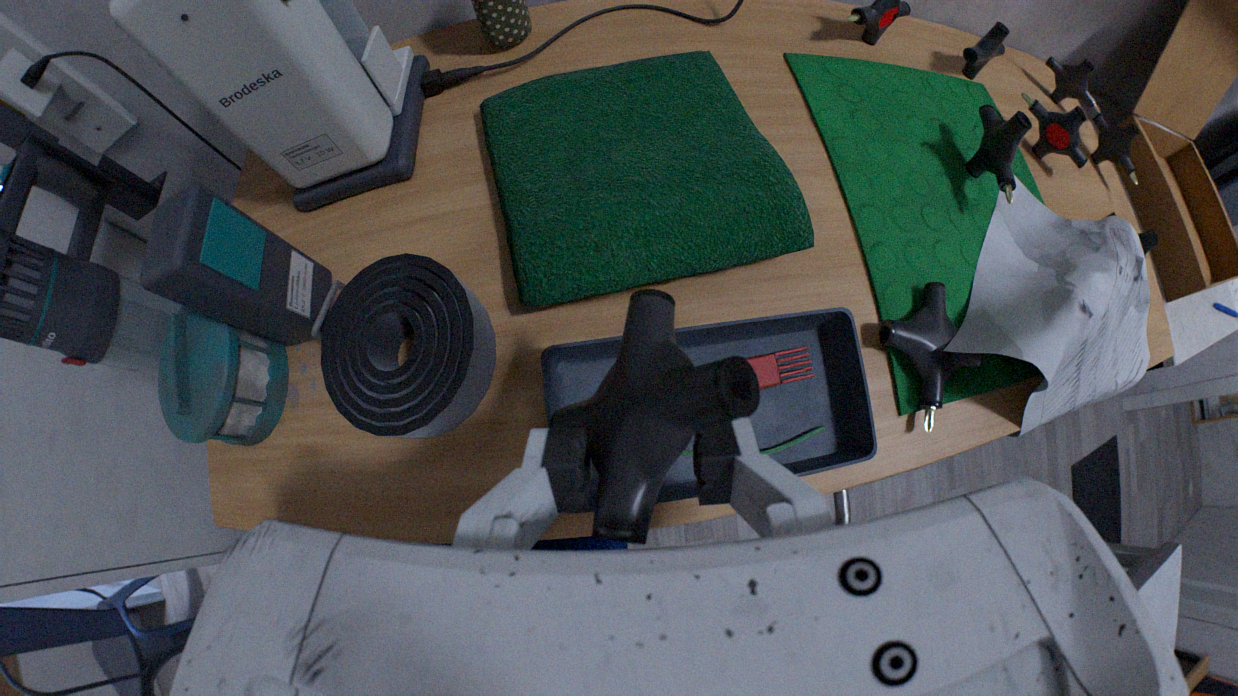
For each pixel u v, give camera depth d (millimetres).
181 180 325
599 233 206
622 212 207
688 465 212
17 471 147
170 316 160
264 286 169
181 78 105
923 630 51
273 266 177
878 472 210
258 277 162
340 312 197
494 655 57
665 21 278
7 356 151
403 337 226
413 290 201
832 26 280
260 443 217
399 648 56
